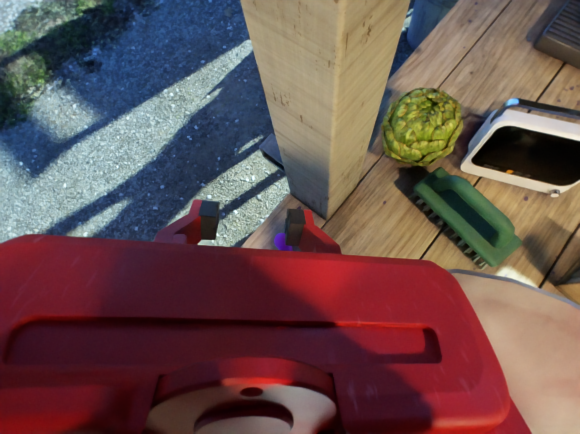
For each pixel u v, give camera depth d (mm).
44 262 107
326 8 160
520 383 190
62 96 1832
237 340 100
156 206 1553
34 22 2035
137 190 1591
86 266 109
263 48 232
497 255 435
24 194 1644
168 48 1878
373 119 340
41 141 1744
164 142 1668
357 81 230
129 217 1547
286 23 191
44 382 73
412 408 91
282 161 428
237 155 1603
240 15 1911
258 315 107
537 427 189
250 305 109
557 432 182
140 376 83
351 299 120
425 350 111
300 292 118
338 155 317
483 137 443
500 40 599
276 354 99
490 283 170
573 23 561
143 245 123
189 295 108
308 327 109
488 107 556
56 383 73
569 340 169
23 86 1881
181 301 105
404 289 129
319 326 110
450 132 457
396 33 233
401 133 469
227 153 1612
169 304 104
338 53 182
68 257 111
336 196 448
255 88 1727
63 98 1828
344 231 508
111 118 1750
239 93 1726
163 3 2005
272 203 1502
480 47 598
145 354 92
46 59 1927
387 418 88
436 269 143
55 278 103
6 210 1623
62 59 1920
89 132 1734
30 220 1592
